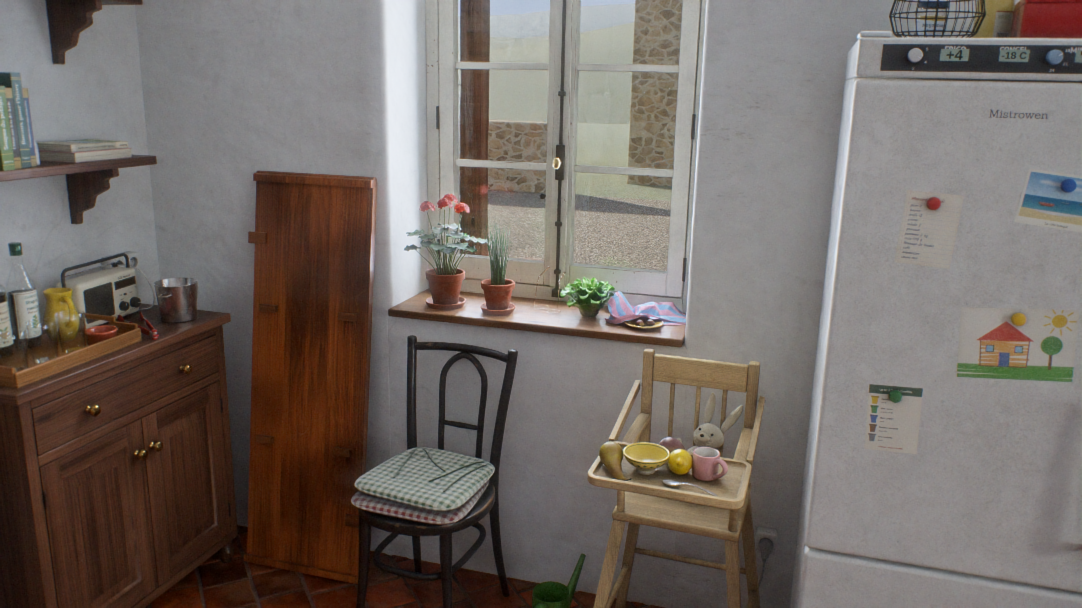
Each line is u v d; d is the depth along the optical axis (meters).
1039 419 1.739
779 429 2.621
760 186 2.473
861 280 1.778
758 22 2.373
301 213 2.887
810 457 2.134
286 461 2.993
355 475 2.919
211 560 3.095
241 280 3.077
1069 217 1.639
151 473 2.638
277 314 2.949
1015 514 1.795
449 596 2.518
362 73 2.755
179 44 2.929
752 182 2.477
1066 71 1.589
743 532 2.534
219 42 2.882
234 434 3.247
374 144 2.800
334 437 2.929
